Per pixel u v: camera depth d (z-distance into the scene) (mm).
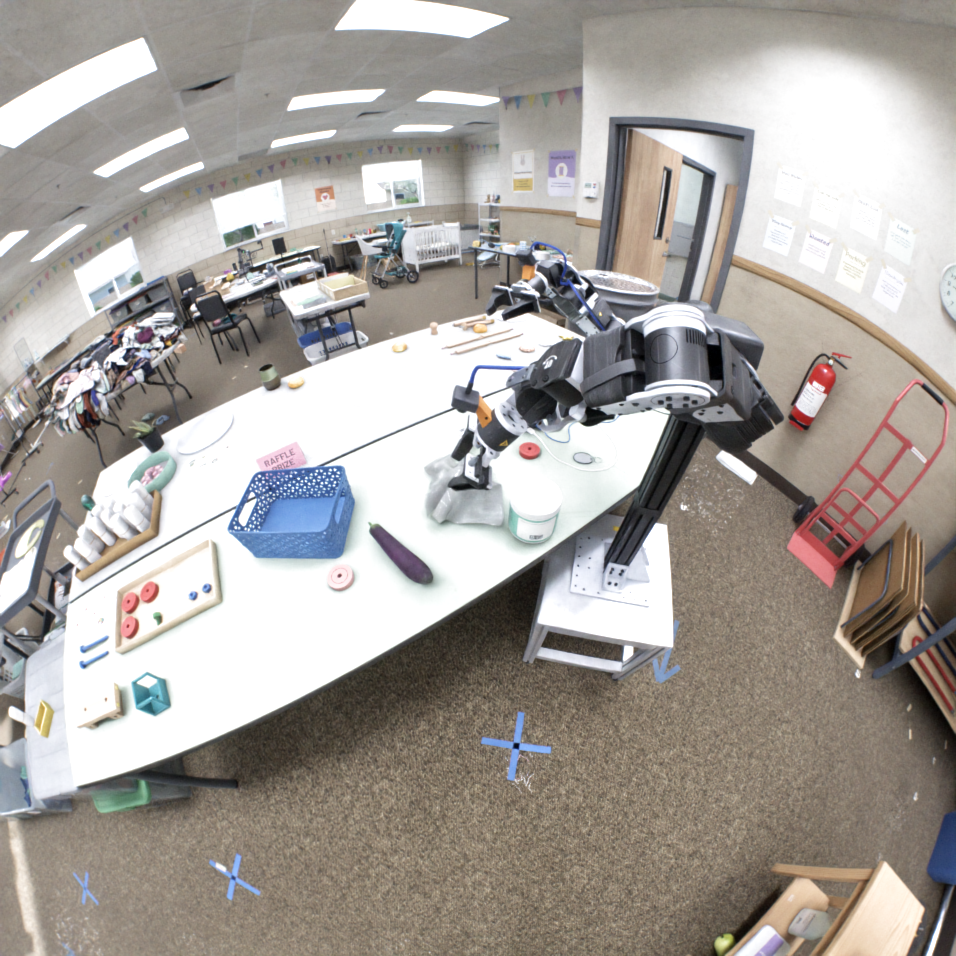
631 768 923
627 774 910
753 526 1620
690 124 1070
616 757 959
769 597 1317
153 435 1025
